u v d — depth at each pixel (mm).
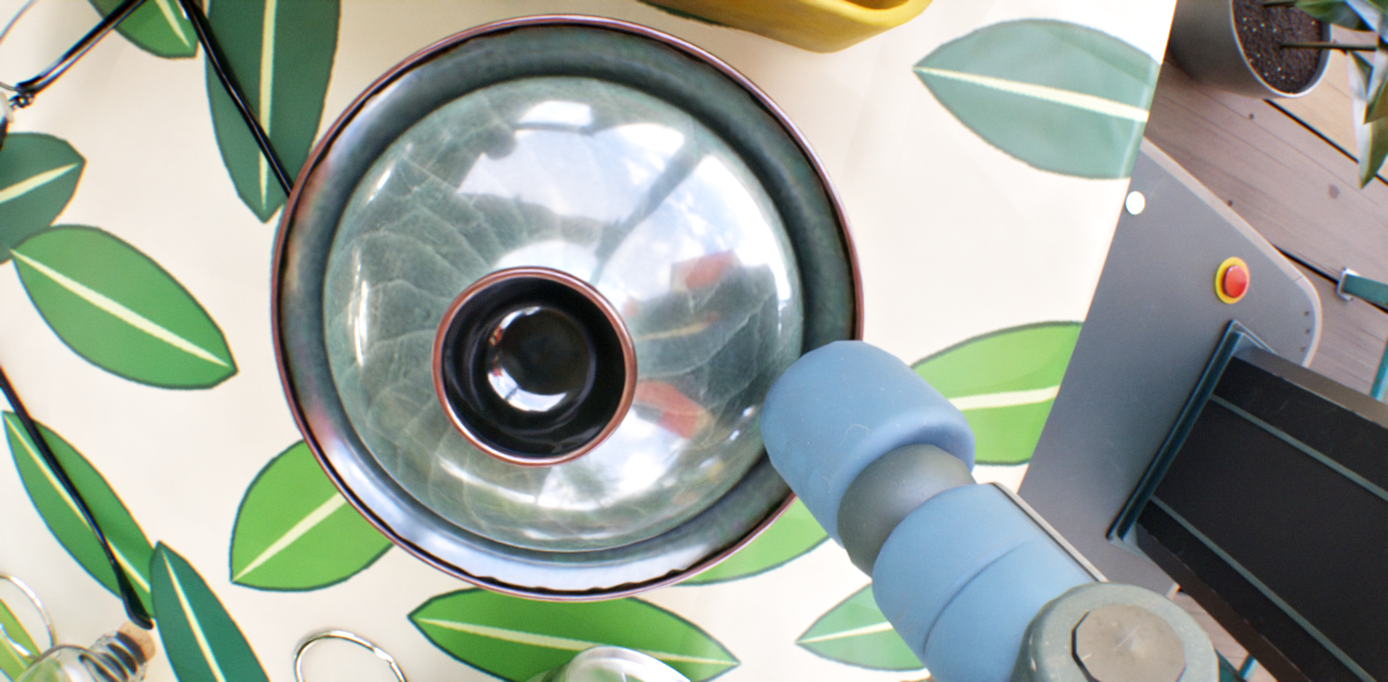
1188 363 744
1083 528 778
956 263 197
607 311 106
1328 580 495
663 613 215
